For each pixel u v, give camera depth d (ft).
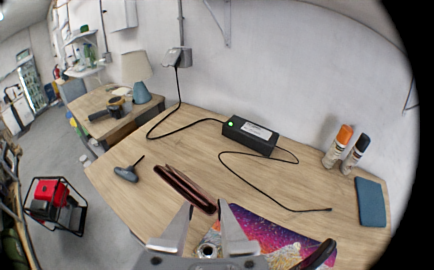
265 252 0.763
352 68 0.841
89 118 2.086
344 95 1.033
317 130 1.432
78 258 2.330
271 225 0.924
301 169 1.311
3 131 3.957
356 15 0.437
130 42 2.532
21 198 3.229
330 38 0.866
